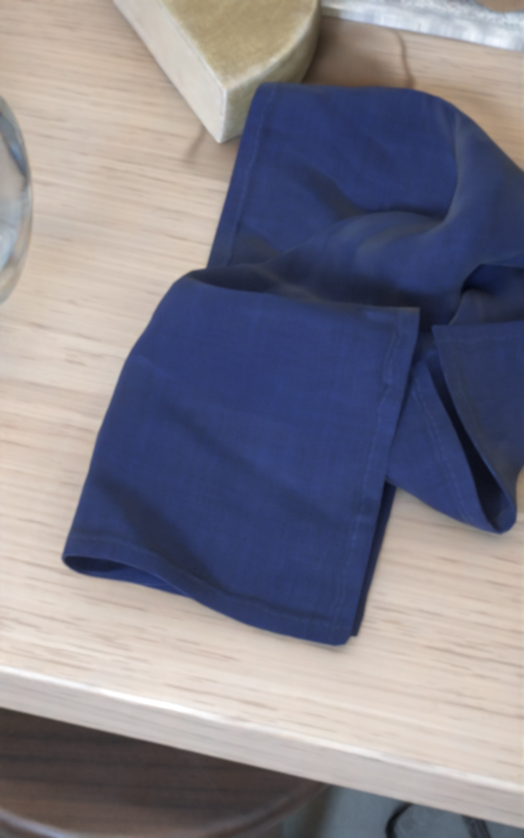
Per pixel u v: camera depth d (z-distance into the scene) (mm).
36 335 380
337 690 321
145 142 431
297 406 348
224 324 346
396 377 345
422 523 351
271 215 412
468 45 472
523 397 371
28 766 575
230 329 346
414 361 357
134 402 350
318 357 346
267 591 331
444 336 359
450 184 410
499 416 362
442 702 321
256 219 411
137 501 336
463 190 373
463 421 350
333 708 318
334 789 1032
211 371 352
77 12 468
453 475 337
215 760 582
